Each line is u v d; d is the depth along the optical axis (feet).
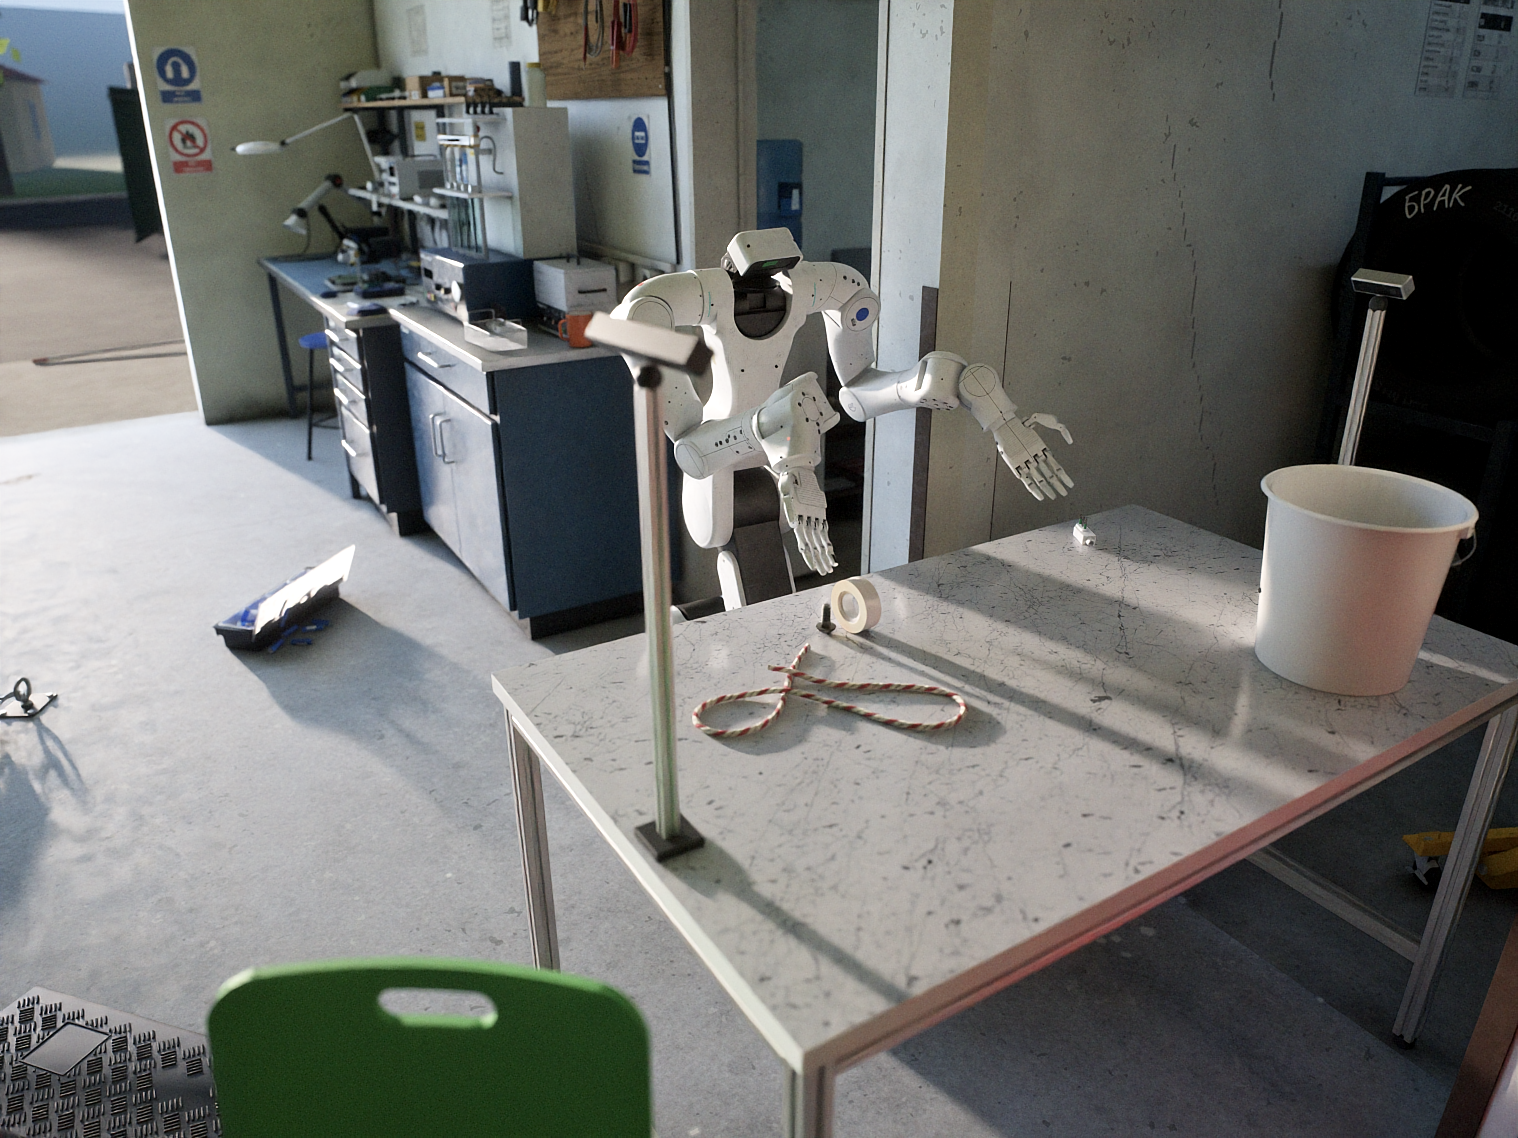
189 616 11.808
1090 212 8.058
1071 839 4.003
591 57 11.153
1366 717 4.775
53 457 17.359
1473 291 10.130
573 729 4.736
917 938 3.532
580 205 12.308
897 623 5.688
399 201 14.956
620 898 7.575
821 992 3.317
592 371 10.535
